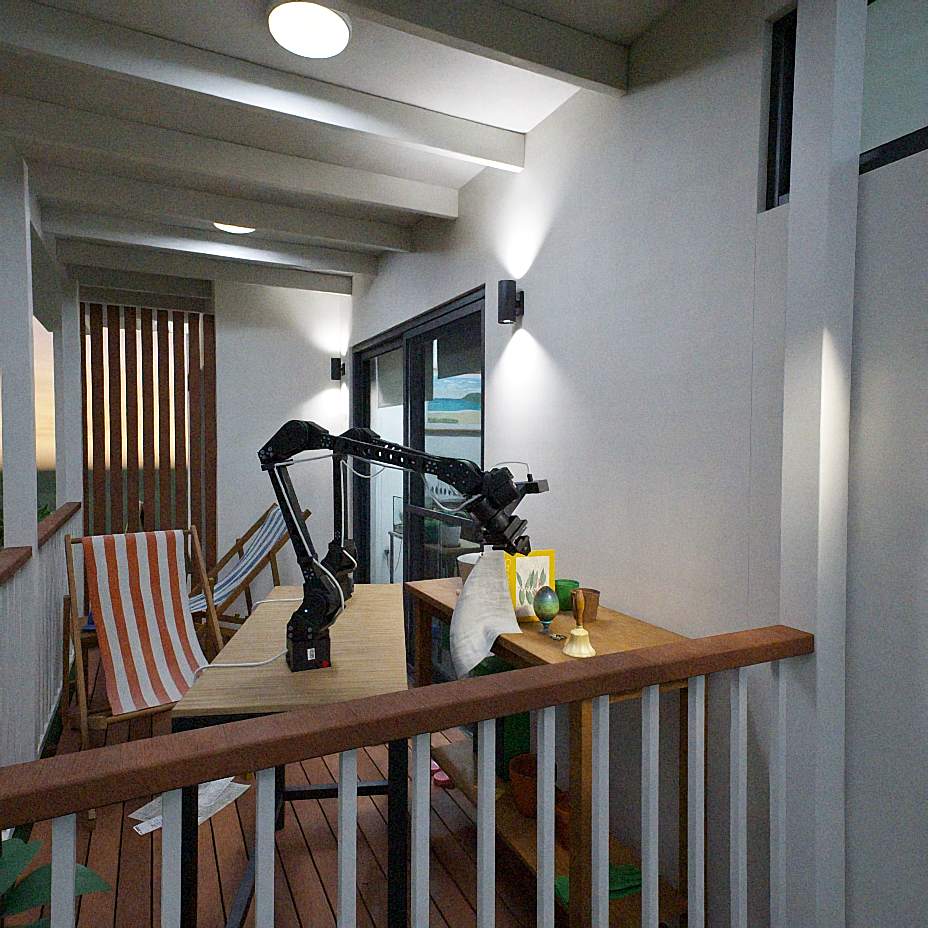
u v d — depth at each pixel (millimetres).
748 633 1325
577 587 2020
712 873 1718
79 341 4141
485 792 1026
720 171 1665
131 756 803
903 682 1280
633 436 1965
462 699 974
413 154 2690
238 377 4646
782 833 1342
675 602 1817
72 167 2872
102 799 763
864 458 1339
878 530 1316
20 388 2381
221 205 3149
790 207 1371
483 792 1025
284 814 2332
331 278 4600
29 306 2395
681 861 1687
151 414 4423
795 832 1380
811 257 1328
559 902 1665
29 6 1808
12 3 1792
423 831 980
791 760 1384
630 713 1994
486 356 2814
